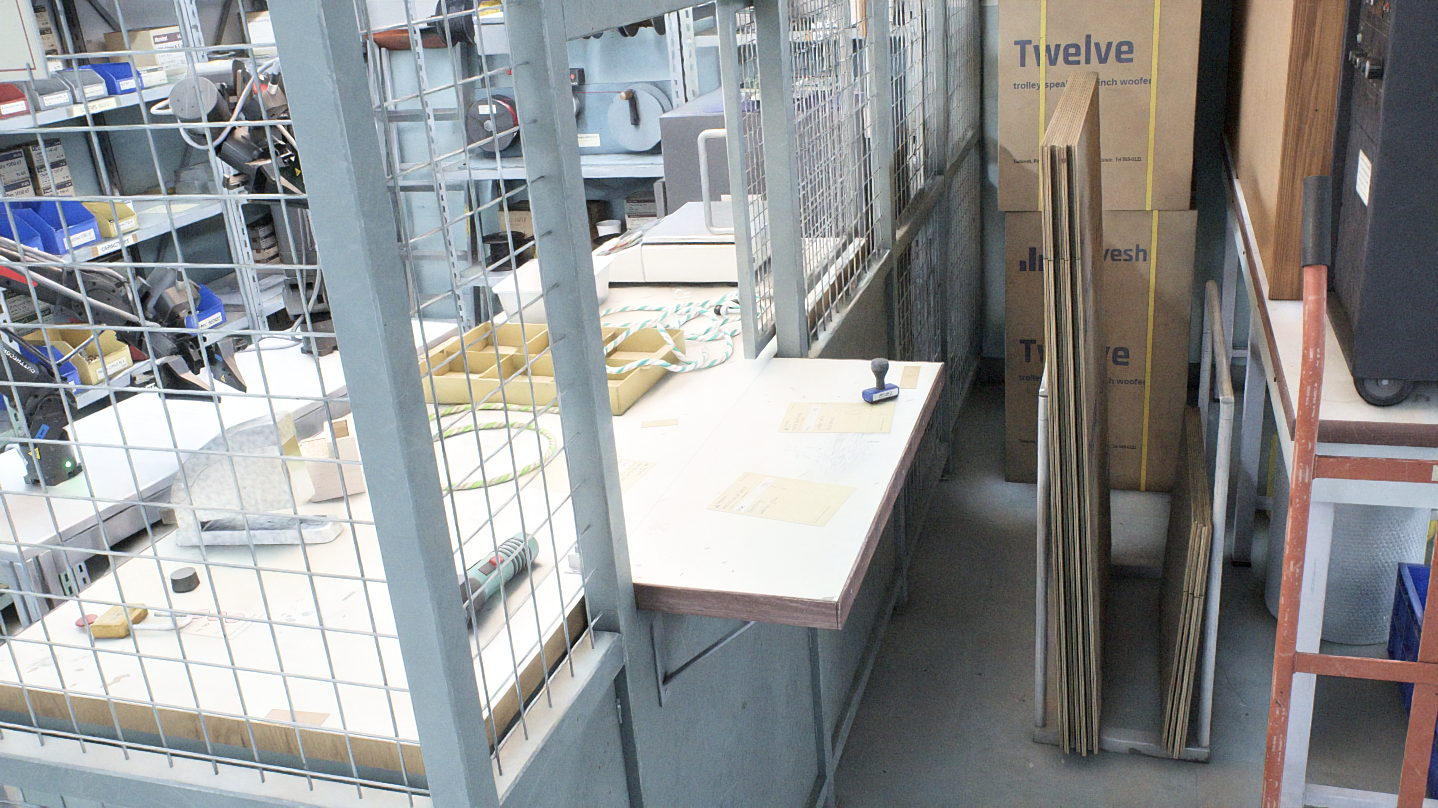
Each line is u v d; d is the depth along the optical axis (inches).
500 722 44.24
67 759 44.98
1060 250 78.15
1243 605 110.04
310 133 31.55
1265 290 88.61
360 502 60.69
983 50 150.15
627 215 164.96
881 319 101.79
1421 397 68.96
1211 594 86.25
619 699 51.40
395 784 43.31
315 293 78.46
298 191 64.45
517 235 166.65
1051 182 76.82
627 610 50.39
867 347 96.92
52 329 136.99
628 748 52.31
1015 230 126.12
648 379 71.72
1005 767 92.29
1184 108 116.93
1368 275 65.36
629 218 165.03
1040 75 119.70
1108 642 106.37
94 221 130.70
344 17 31.10
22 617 59.67
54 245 126.19
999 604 113.43
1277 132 85.33
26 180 135.34
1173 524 103.73
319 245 32.75
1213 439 142.75
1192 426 101.43
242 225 150.49
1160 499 130.04
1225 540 120.98
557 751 44.81
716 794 64.89
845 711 93.13
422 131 177.72
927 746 95.30
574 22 43.74
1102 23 116.33
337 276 32.94
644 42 162.75
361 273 32.67
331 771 44.07
